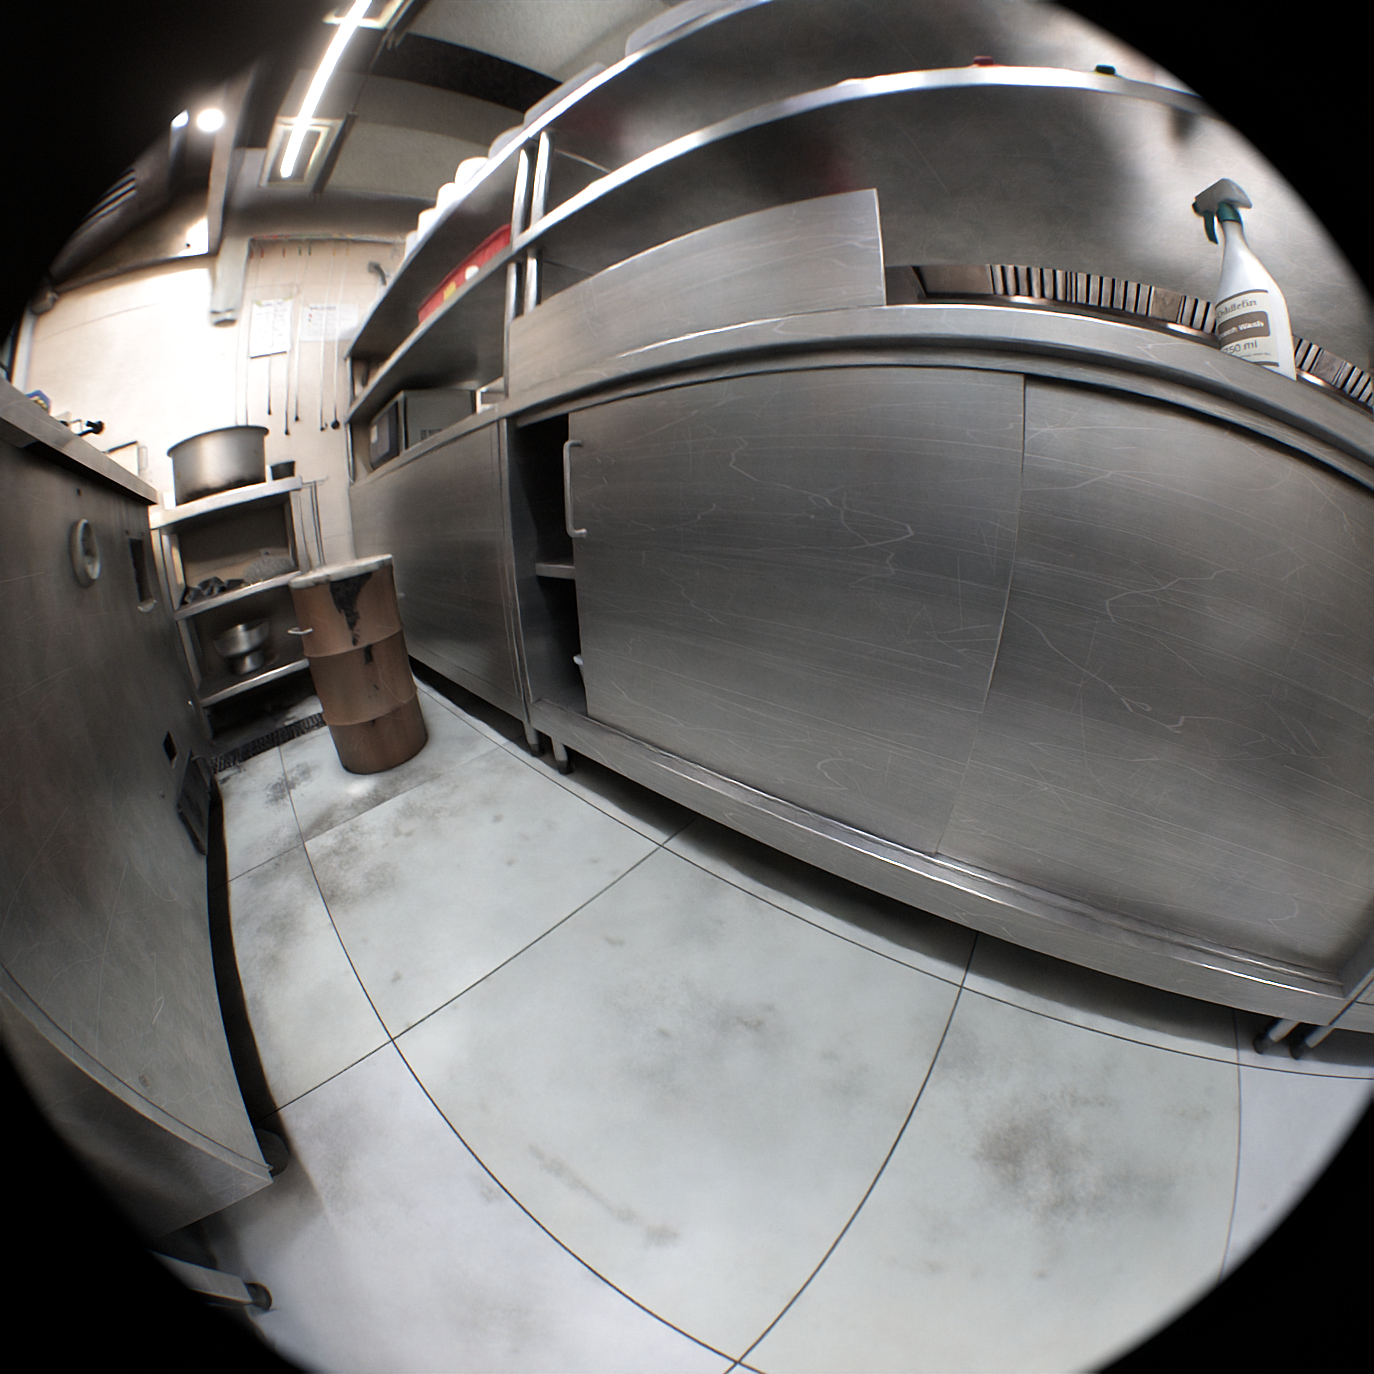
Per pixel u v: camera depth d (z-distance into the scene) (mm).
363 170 611
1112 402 267
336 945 557
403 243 1236
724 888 767
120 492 395
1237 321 122
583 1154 346
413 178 788
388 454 1339
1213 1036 283
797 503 515
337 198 813
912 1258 199
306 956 517
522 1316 139
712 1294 190
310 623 840
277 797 892
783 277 370
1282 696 219
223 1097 173
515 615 925
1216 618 265
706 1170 336
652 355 507
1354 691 139
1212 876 306
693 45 205
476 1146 329
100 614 284
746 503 556
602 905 725
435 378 1235
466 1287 155
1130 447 274
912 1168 307
